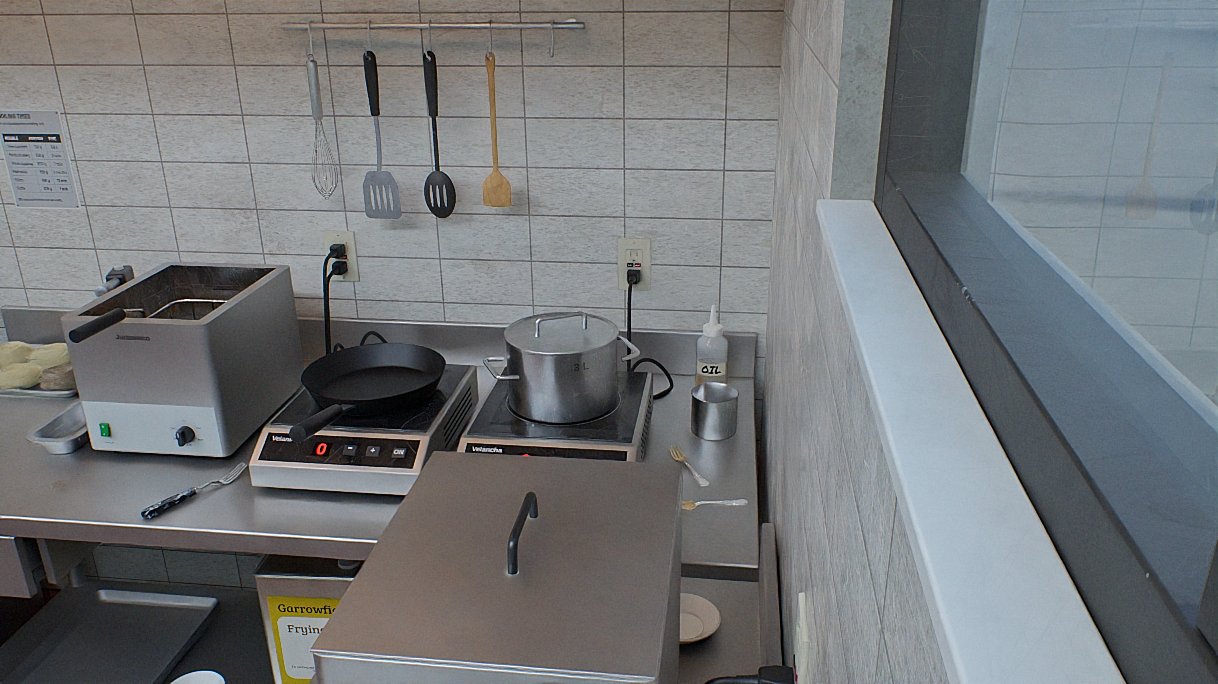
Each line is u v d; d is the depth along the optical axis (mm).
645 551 941
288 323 1914
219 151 2023
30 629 2284
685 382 2020
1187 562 256
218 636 2253
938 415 412
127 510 1573
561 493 1045
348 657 808
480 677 797
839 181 774
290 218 2060
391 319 2108
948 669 277
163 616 2292
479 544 956
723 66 1827
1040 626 283
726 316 2015
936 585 302
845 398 627
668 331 2023
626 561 926
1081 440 320
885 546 453
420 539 965
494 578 903
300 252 2087
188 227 2099
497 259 2034
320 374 1789
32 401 1969
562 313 1761
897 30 690
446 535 971
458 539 965
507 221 1999
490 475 1083
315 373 1777
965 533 328
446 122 1937
